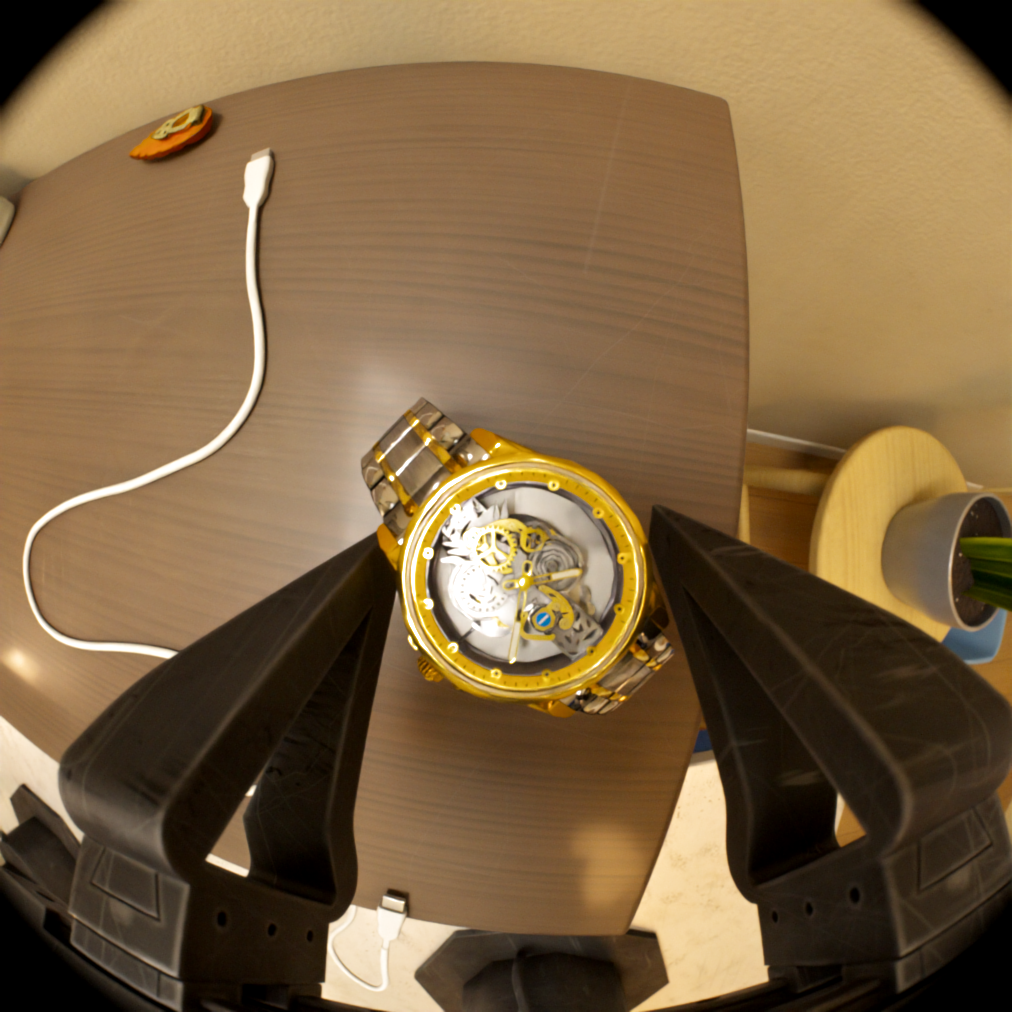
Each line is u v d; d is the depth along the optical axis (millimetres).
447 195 139
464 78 139
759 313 370
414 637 82
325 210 140
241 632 61
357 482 139
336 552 139
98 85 108
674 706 136
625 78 137
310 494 140
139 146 133
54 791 279
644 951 253
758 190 210
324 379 140
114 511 142
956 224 156
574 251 138
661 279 137
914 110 101
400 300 139
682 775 136
